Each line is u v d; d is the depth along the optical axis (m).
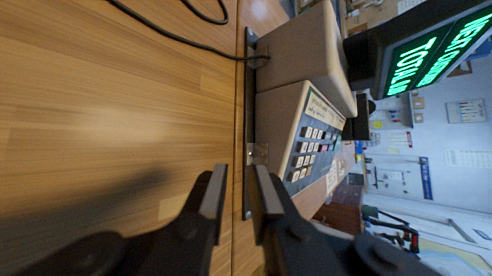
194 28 0.153
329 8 0.160
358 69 0.250
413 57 0.182
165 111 0.126
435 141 3.385
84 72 0.091
